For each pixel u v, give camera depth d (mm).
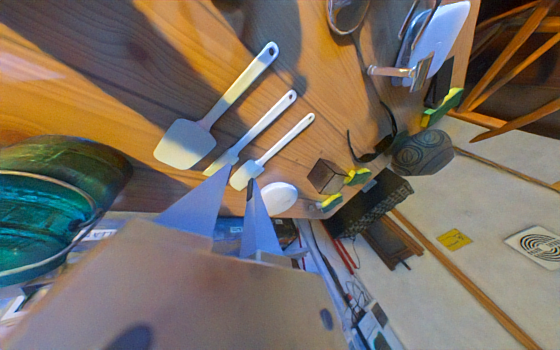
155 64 154
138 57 146
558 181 988
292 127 277
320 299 54
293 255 1053
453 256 1294
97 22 125
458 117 655
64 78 137
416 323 1362
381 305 1592
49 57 127
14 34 114
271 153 290
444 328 1233
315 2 172
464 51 327
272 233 95
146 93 166
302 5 169
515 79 940
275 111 235
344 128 337
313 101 258
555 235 965
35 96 137
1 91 128
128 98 163
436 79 336
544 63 876
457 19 229
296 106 251
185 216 58
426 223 1482
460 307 1199
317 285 58
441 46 251
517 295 1029
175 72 164
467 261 1230
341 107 292
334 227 1589
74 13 118
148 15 133
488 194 1234
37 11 112
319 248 1836
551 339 911
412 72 198
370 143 424
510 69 971
